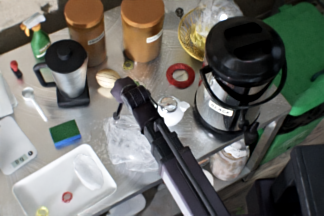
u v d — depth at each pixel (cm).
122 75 191.3
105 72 183.1
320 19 219.1
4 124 176.0
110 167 172.2
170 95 176.2
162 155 137.2
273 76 148.8
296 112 197.1
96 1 173.9
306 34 213.7
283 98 190.2
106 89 187.7
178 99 175.7
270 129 203.3
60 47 163.2
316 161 123.4
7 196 164.7
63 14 214.0
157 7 177.5
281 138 228.9
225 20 155.6
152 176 171.5
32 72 189.6
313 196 118.7
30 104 182.7
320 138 272.6
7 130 174.9
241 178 257.5
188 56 197.4
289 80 201.2
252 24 154.5
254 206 151.8
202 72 154.1
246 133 168.9
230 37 153.5
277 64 148.8
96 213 164.5
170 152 137.8
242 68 146.0
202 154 176.7
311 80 201.1
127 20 175.0
